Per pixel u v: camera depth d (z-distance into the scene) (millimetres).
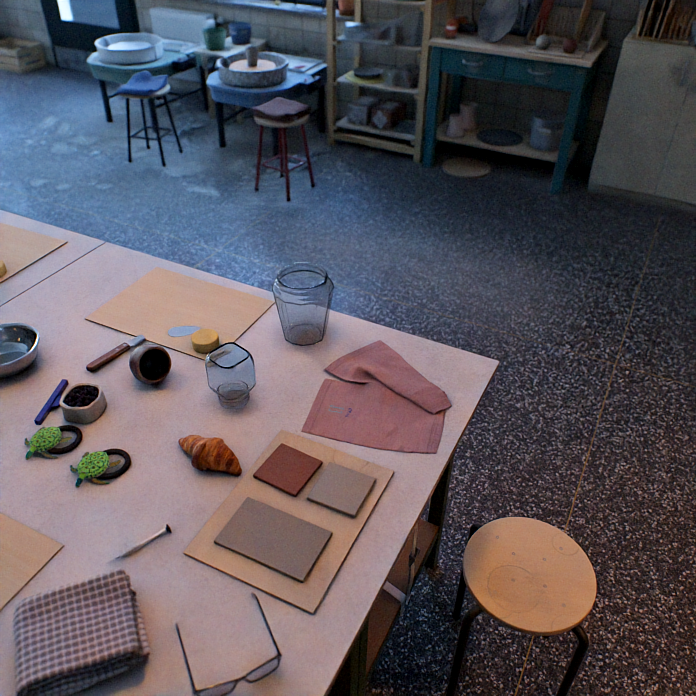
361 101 4680
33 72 6077
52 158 4518
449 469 1771
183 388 1517
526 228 3808
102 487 1287
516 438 2489
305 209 3962
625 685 1772
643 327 3059
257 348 1637
